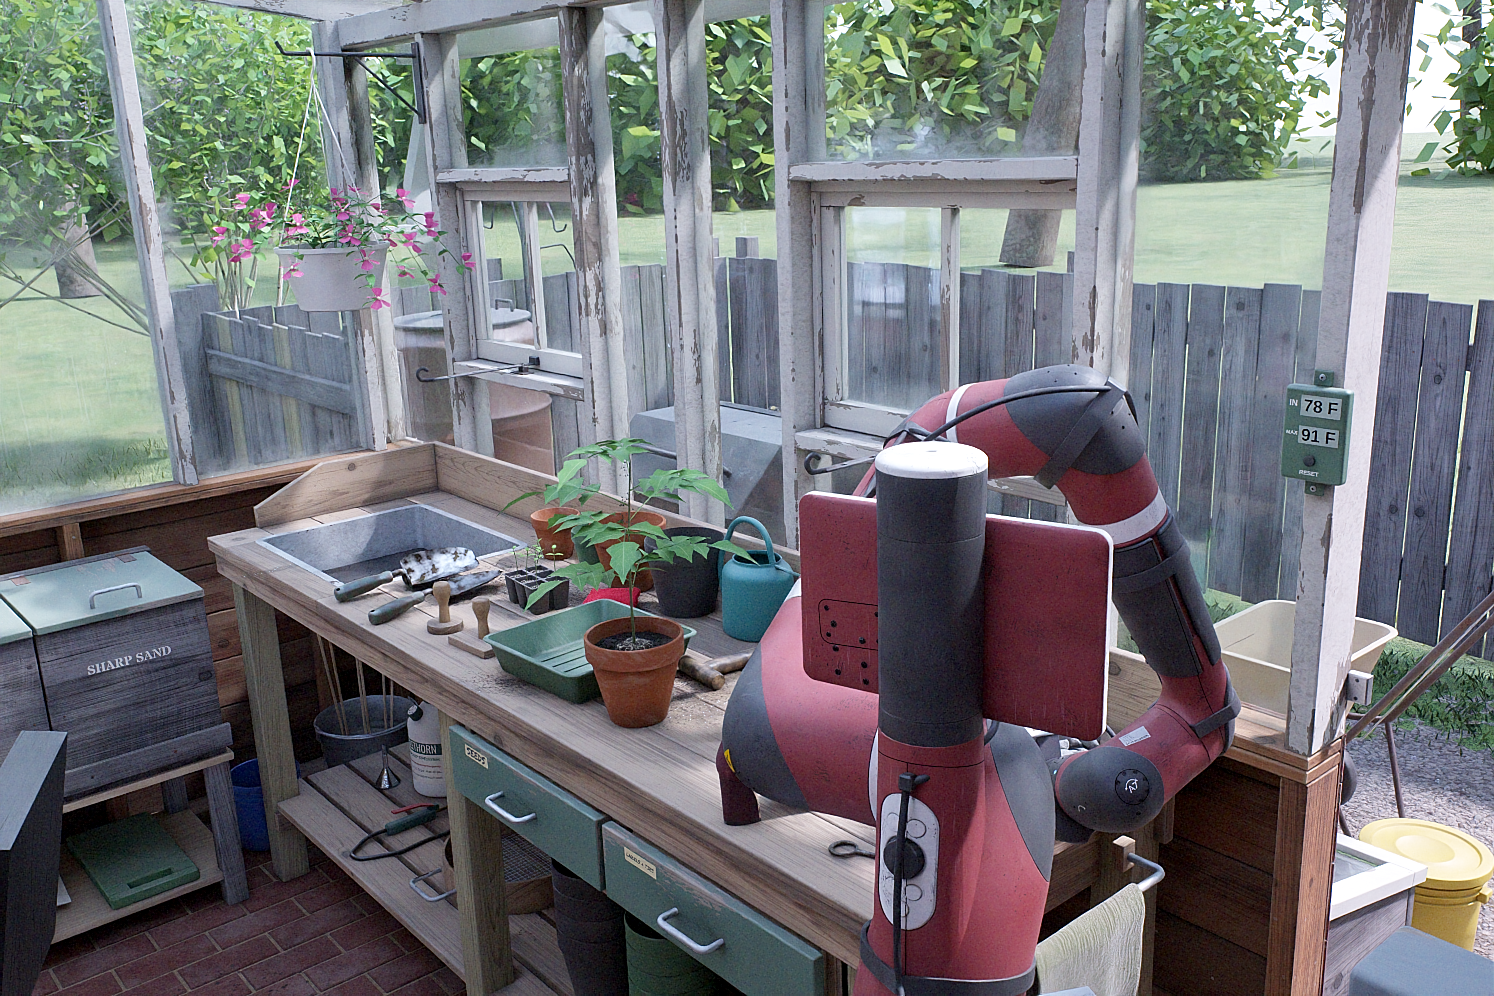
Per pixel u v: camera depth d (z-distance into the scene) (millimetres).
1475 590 4252
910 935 1010
